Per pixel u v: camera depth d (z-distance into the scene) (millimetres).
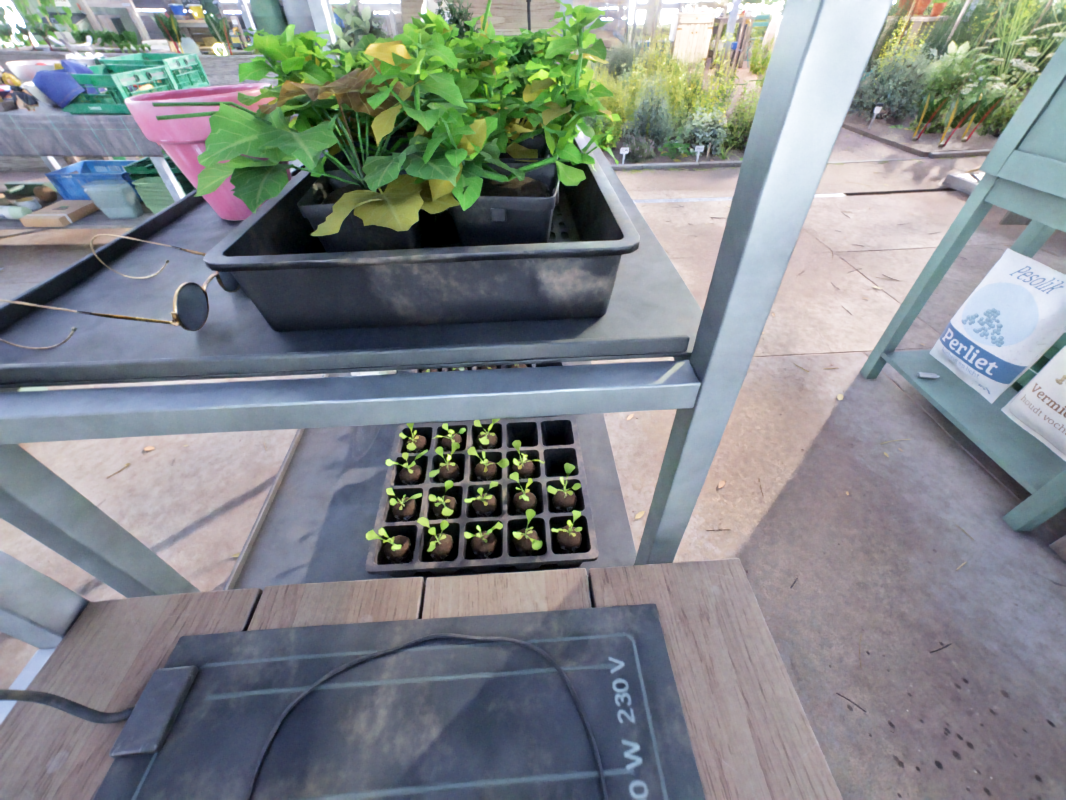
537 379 318
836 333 2042
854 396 1725
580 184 497
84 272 432
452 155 301
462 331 357
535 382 316
